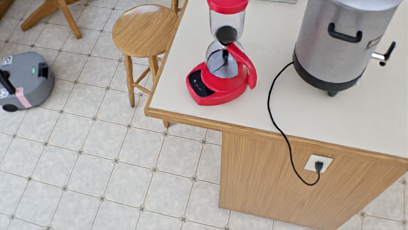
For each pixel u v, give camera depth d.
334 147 1.053
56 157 2.082
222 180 1.542
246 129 1.095
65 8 2.536
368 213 1.842
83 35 2.562
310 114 1.113
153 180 1.990
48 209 1.924
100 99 2.275
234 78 1.093
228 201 1.767
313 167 1.214
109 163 2.051
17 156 2.094
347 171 1.193
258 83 1.179
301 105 1.130
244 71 1.116
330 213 1.574
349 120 1.096
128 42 1.671
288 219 1.787
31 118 2.225
